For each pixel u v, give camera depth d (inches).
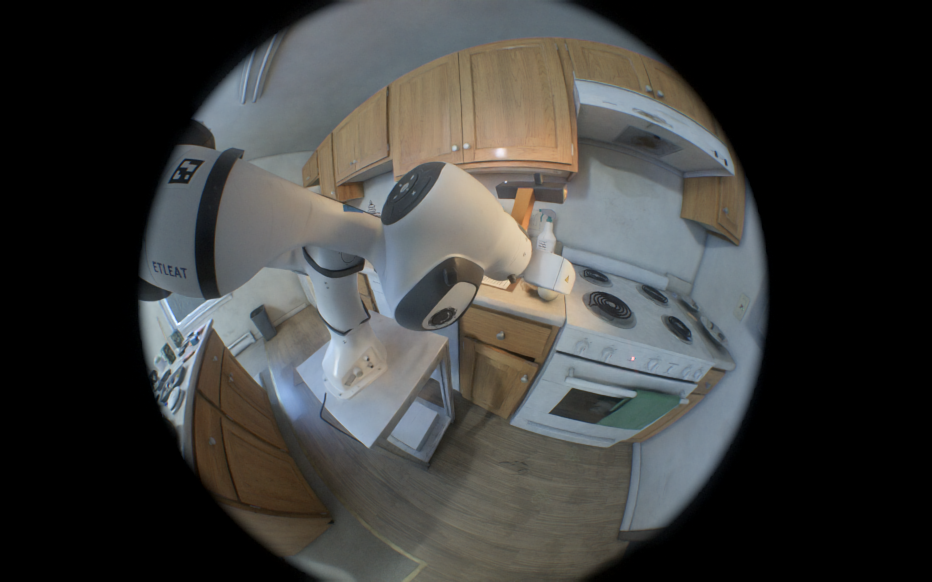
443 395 27.98
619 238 25.58
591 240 29.72
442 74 15.56
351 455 26.07
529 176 30.44
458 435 33.67
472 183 4.59
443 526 13.58
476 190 4.68
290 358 50.18
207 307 26.66
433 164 4.29
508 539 9.35
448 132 23.16
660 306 16.44
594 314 17.01
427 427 28.17
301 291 80.71
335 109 31.15
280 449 16.52
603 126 12.39
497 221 5.61
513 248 7.04
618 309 16.33
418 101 20.87
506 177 33.08
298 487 10.32
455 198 4.29
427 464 24.69
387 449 12.24
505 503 17.56
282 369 44.48
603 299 19.00
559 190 7.48
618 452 18.86
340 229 6.52
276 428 21.57
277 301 66.94
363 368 15.19
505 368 25.91
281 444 18.10
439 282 5.71
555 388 20.74
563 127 14.39
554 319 17.79
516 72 11.29
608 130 12.74
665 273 20.54
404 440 25.38
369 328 16.25
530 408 25.98
